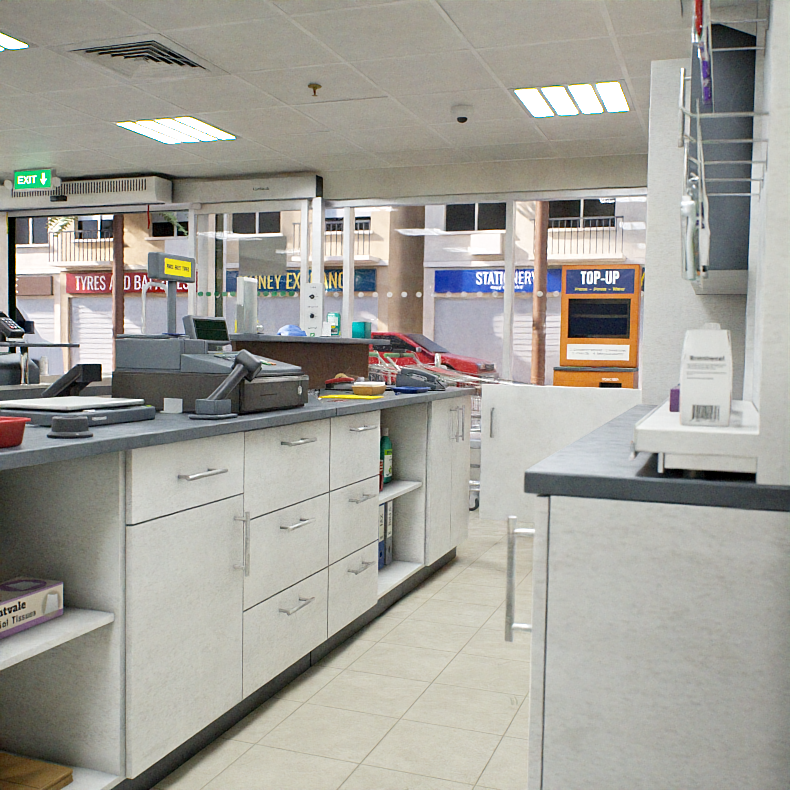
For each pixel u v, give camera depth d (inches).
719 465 41.96
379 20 141.24
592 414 169.84
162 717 80.68
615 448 55.51
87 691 77.10
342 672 114.31
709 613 41.95
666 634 42.66
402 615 139.24
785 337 40.68
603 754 43.93
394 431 154.87
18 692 79.71
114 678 76.07
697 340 44.26
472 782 85.76
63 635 69.82
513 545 46.72
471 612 141.46
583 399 170.29
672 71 101.70
